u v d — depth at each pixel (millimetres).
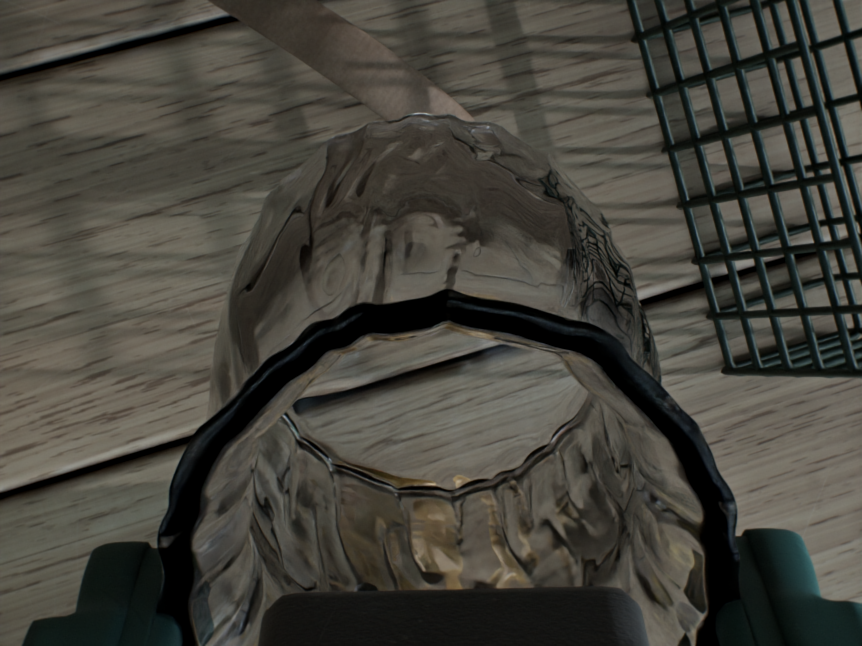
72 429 684
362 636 175
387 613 179
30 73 686
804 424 745
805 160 747
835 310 634
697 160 699
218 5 651
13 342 680
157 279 691
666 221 734
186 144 694
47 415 682
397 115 655
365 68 651
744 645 244
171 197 693
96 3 688
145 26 692
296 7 650
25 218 681
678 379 734
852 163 708
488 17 720
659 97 720
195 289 694
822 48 705
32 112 682
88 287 686
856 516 749
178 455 692
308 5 651
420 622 177
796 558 264
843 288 749
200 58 696
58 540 682
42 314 682
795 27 608
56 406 683
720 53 740
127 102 690
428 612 179
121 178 689
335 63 650
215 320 695
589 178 727
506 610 179
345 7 708
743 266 742
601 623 176
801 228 743
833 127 711
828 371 651
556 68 725
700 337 736
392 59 654
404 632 175
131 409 688
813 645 240
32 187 682
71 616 251
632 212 731
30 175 682
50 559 681
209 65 696
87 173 686
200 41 696
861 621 246
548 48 725
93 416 685
